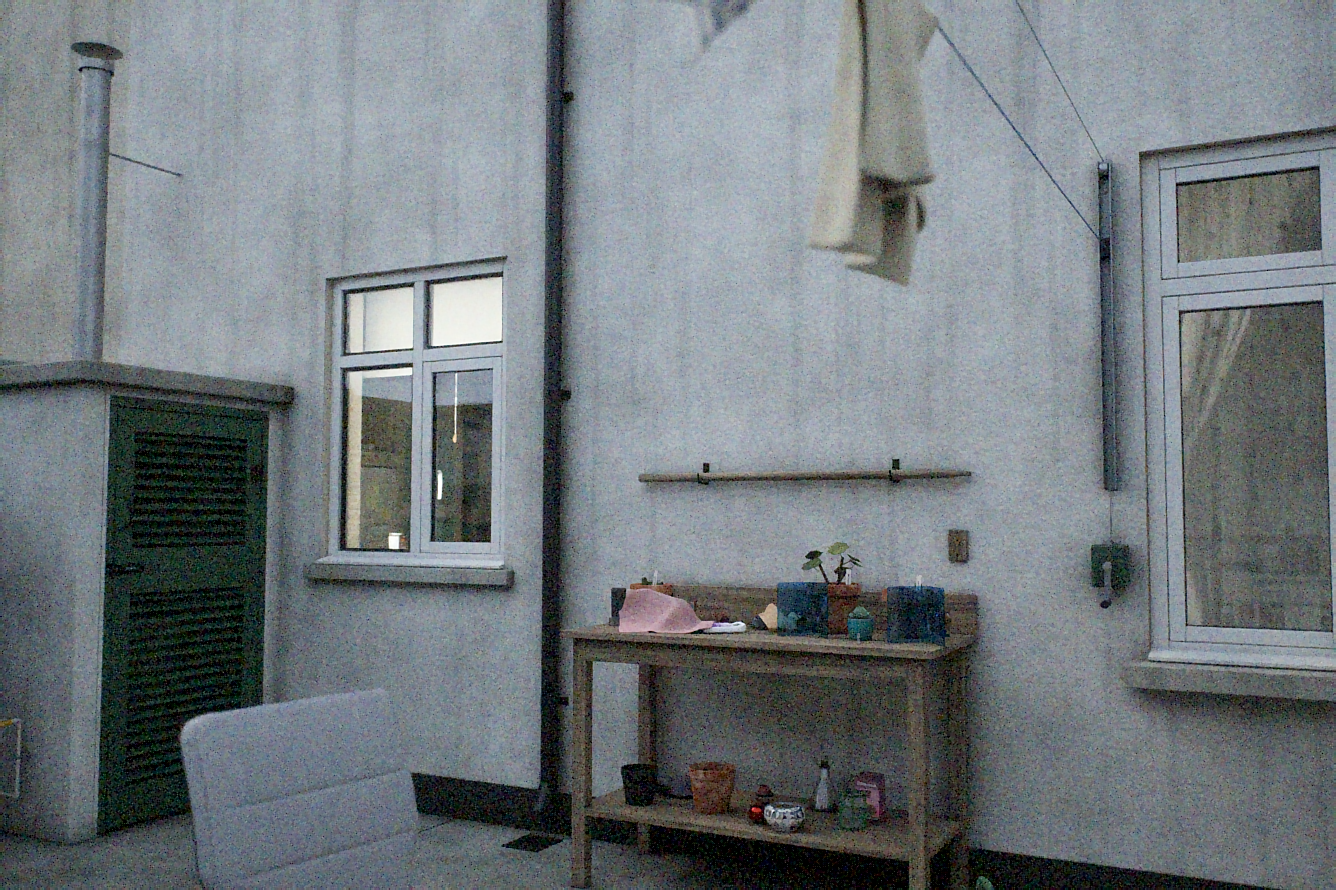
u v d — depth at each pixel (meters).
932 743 3.905
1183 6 3.656
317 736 2.296
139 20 6.004
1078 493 3.728
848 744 4.041
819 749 4.089
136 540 4.699
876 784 3.741
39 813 4.480
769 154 4.297
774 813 3.721
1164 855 3.557
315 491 5.265
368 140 5.225
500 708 4.731
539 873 4.065
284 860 2.154
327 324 5.306
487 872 4.075
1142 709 3.607
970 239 3.933
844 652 3.484
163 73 5.896
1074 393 3.750
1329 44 3.461
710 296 4.381
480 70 4.948
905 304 4.027
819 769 4.085
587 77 4.691
